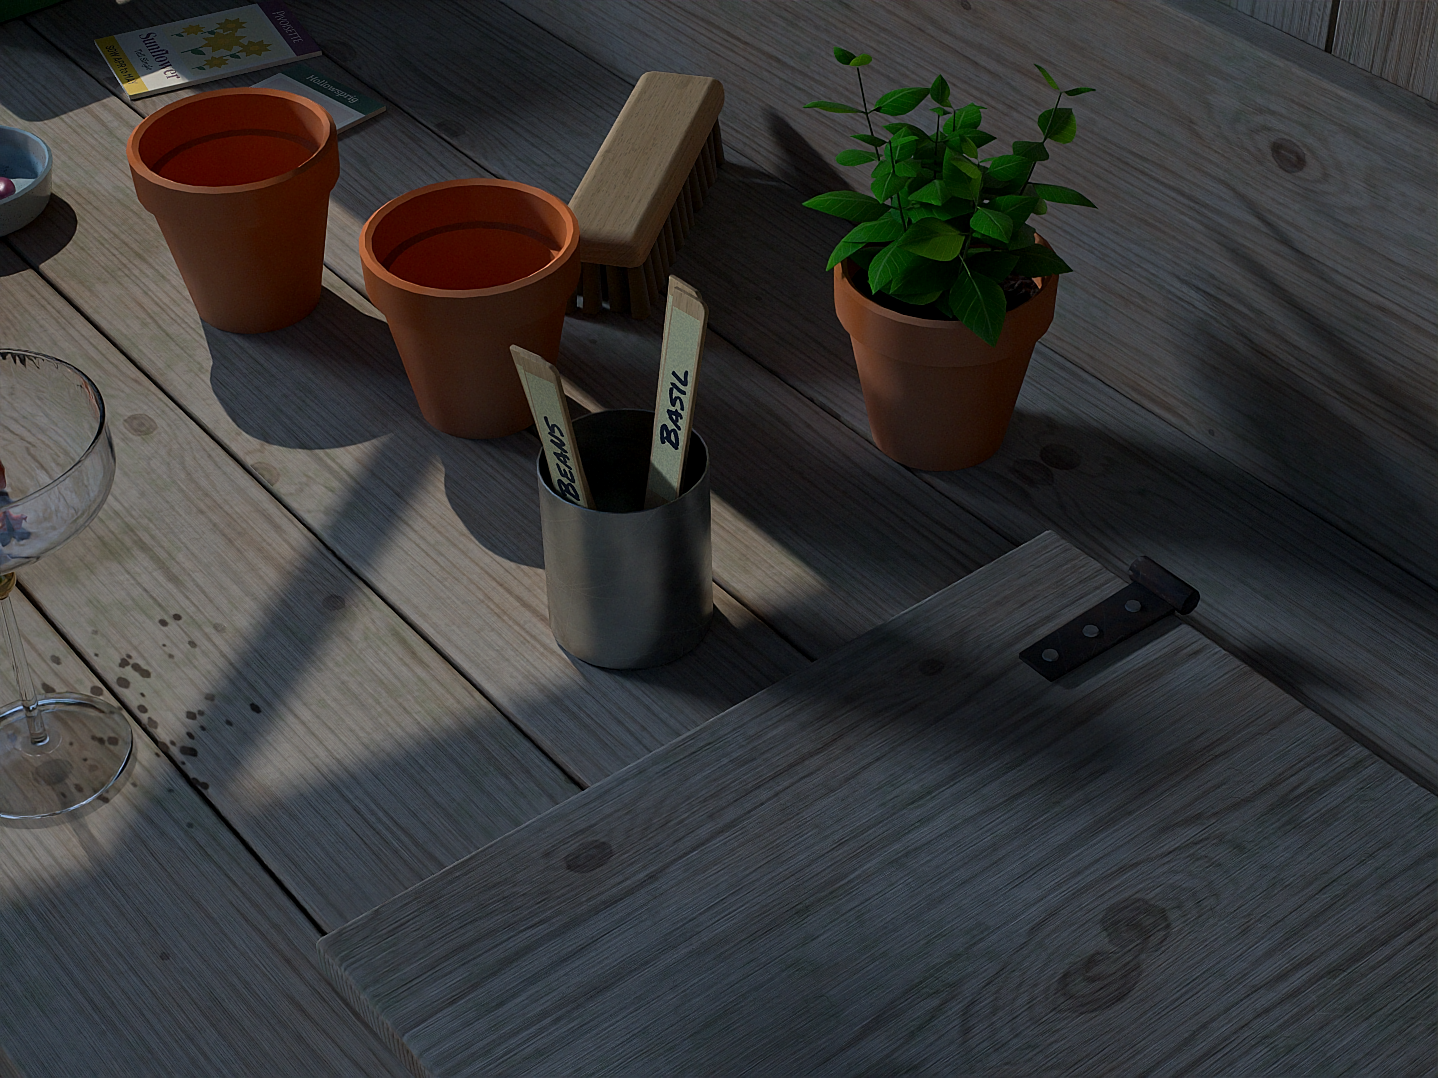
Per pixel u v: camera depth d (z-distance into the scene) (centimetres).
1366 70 98.1
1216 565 104.0
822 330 118.2
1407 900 86.8
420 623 101.7
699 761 92.7
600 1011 83.3
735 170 130.1
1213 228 104.6
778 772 92.1
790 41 123.9
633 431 99.7
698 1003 83.5
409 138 133.2
